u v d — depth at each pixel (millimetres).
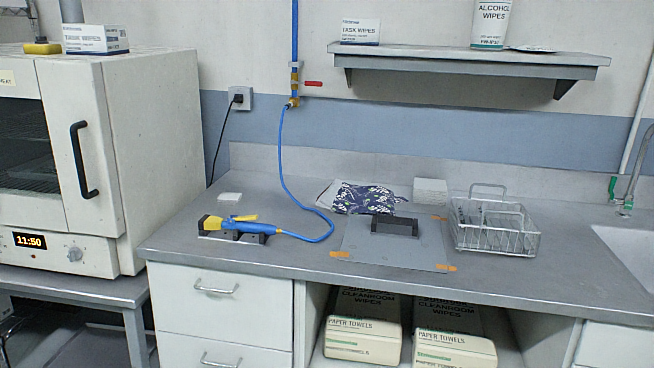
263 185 1612
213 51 1629
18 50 1246
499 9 1242
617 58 1391
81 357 1675
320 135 1667
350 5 1483
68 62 1047
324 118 1640
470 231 1245
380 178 1661
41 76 1073
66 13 1335
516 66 1249
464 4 1418
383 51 1283
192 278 1180
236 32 1588
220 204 1438
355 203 1438
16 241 1300
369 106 1593
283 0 1518
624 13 1344
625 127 1458
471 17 1427
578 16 1370
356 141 1649
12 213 1248
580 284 1060
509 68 1254
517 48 1273
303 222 1332
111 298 1240
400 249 1190
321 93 1609
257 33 1575
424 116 1569
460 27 1444
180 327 1252
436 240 1246
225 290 1127
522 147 1543
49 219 1230
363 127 1625
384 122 1603
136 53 1278
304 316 1177
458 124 1556
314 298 1307
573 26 1382
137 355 1344
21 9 1617
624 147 1480
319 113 1637
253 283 1147
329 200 1454
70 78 1060
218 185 1597
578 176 1522
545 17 1388
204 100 1705
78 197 1183
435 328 1439
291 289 1134
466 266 1122
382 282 1053
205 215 1247
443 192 1474
